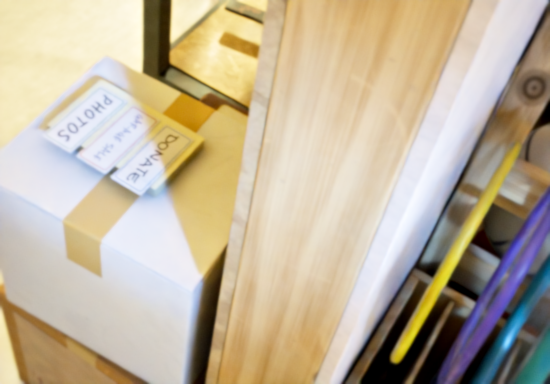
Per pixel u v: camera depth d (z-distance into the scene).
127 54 1.634
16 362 1.135
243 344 0.735
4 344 1.217
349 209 0.527
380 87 0.443
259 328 0.699
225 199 0.809
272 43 0.468
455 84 0.417
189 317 0.776
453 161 0.664
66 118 0.821
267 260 0.621
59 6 1.690
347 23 0.427
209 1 1.774
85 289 0.846
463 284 1.001
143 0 1.298
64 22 1.663
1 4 1.666
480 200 0.612
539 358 0.579
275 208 0.570
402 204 0.499
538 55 0.731
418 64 0.419
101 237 0.758
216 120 0.873
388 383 1.163
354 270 0.568
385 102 0.449
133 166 0.796
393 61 0.427
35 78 1.556
